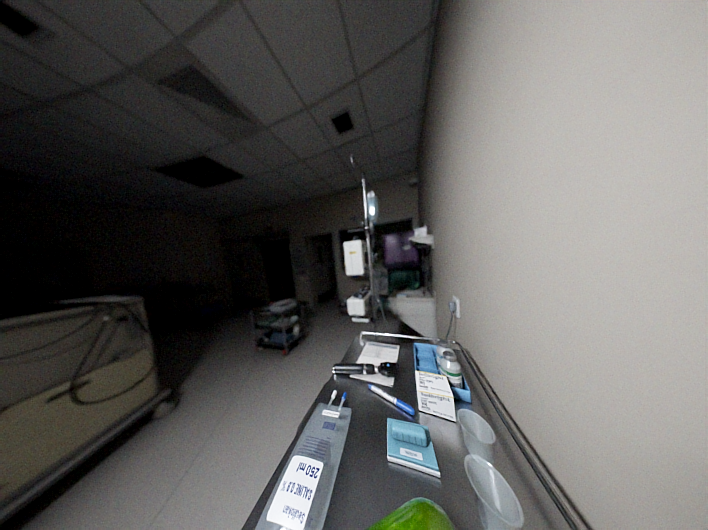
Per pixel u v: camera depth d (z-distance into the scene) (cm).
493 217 40.1
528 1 37.0
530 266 29.5
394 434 33.6
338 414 37.3
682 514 20.3
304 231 422.5
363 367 51.9
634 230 18.7
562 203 24.4
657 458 20.3
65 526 117.4
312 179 309.8
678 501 20.2
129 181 318.8
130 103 186.5
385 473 30.9
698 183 16.3
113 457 143.2
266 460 114.9
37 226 414.2
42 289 385.8
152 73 160.4
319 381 170.4
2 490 115.5
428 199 157.1
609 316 20.6
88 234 423.9
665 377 18.3
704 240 16.0
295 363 204.4
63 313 124.0
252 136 209.3
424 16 133.5
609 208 20.2
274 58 143.4
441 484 29.7
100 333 132.7
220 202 395.4
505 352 39.0
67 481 138.1
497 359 42.9
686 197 16.6
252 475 110.1
